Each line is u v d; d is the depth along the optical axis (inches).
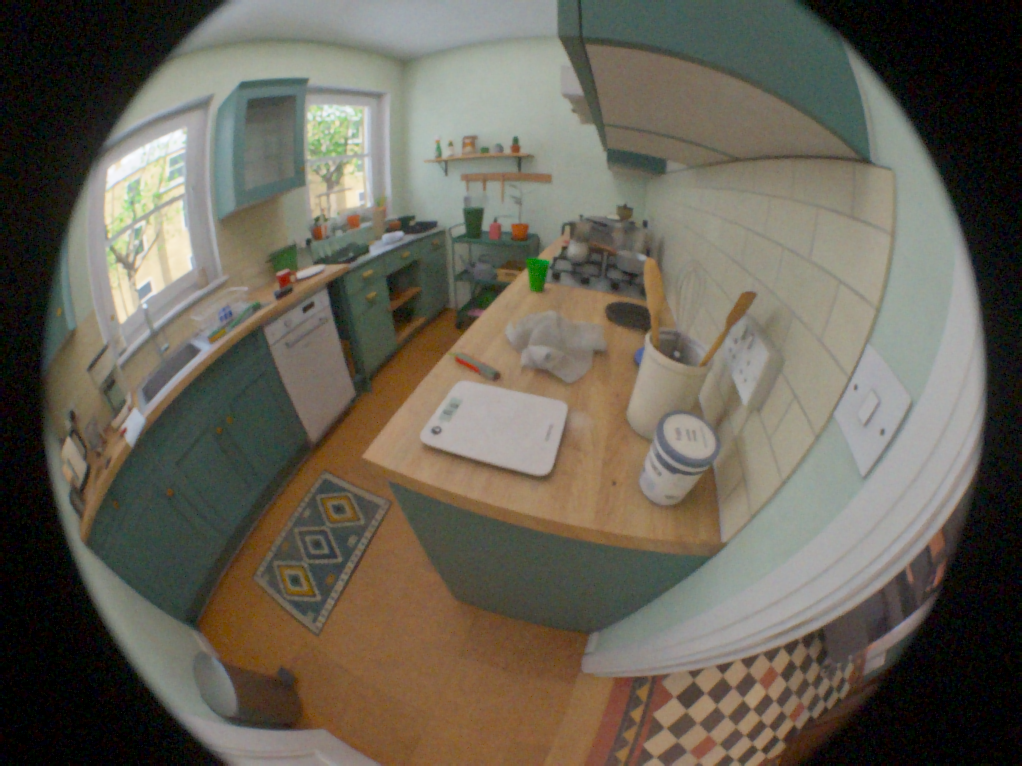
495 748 18.42
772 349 11.86
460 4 28.97
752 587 8.41
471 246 104.31
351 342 68.60
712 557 14.27
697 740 13.07
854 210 4.24
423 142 83.49
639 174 66.72
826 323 7.63
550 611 28.86
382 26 32.34
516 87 64.89
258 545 39.41
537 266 37.90
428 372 86.62
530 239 85.21
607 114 13.72
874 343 4.63
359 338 73.21
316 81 38.25
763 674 18.90
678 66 4.72
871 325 4.63
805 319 9.35
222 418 34.29
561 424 20.34
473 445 18.78
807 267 8.82
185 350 32.80
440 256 103.18
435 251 99.08
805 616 4.41
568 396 23.73
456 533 20.64
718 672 23.53
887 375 3.76
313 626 30.34
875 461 3.89
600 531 14.98
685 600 15.09
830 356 7.35
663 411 18.28
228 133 21.85
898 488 2.30
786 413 10.50
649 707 22.05
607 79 7.76
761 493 11.12
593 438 20.29
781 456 10.21
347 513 49.73
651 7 2.71
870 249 3.94
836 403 6.75
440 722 21.66
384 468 18.12
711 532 13.91
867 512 3.47
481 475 17.85
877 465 3.83
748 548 10.83
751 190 13.78
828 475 6.59
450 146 79.05
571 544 16.70
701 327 25.89
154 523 16.30
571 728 21.12
